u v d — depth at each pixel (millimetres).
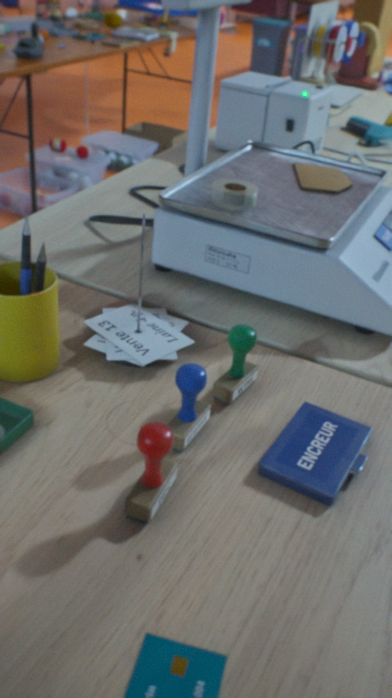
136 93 5568
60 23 3351
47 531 488
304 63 1738
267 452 563
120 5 3891
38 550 473
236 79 1272
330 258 735
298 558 488
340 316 761
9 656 405
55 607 436
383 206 892
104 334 685
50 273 632
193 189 838
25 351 614
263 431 606
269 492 542
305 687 405
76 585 451
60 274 831
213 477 550
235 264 790
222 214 758
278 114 1230
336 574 479
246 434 601
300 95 1202
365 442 591
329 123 1601
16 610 431
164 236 816
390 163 1356
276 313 793
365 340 759
